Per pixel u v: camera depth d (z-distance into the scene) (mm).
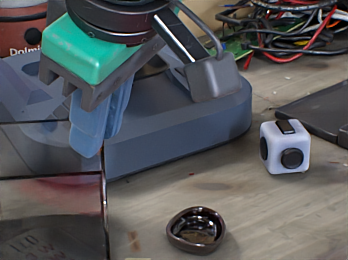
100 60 392
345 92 770
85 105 414
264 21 844
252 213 590
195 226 565
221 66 379
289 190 618
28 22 835
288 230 570
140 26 390
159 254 546
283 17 894
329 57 859
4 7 835
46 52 405
